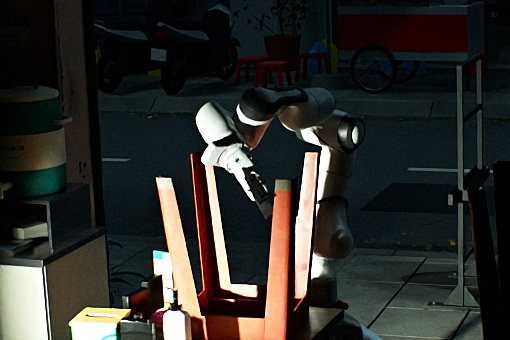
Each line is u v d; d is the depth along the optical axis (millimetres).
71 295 4046
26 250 3969
